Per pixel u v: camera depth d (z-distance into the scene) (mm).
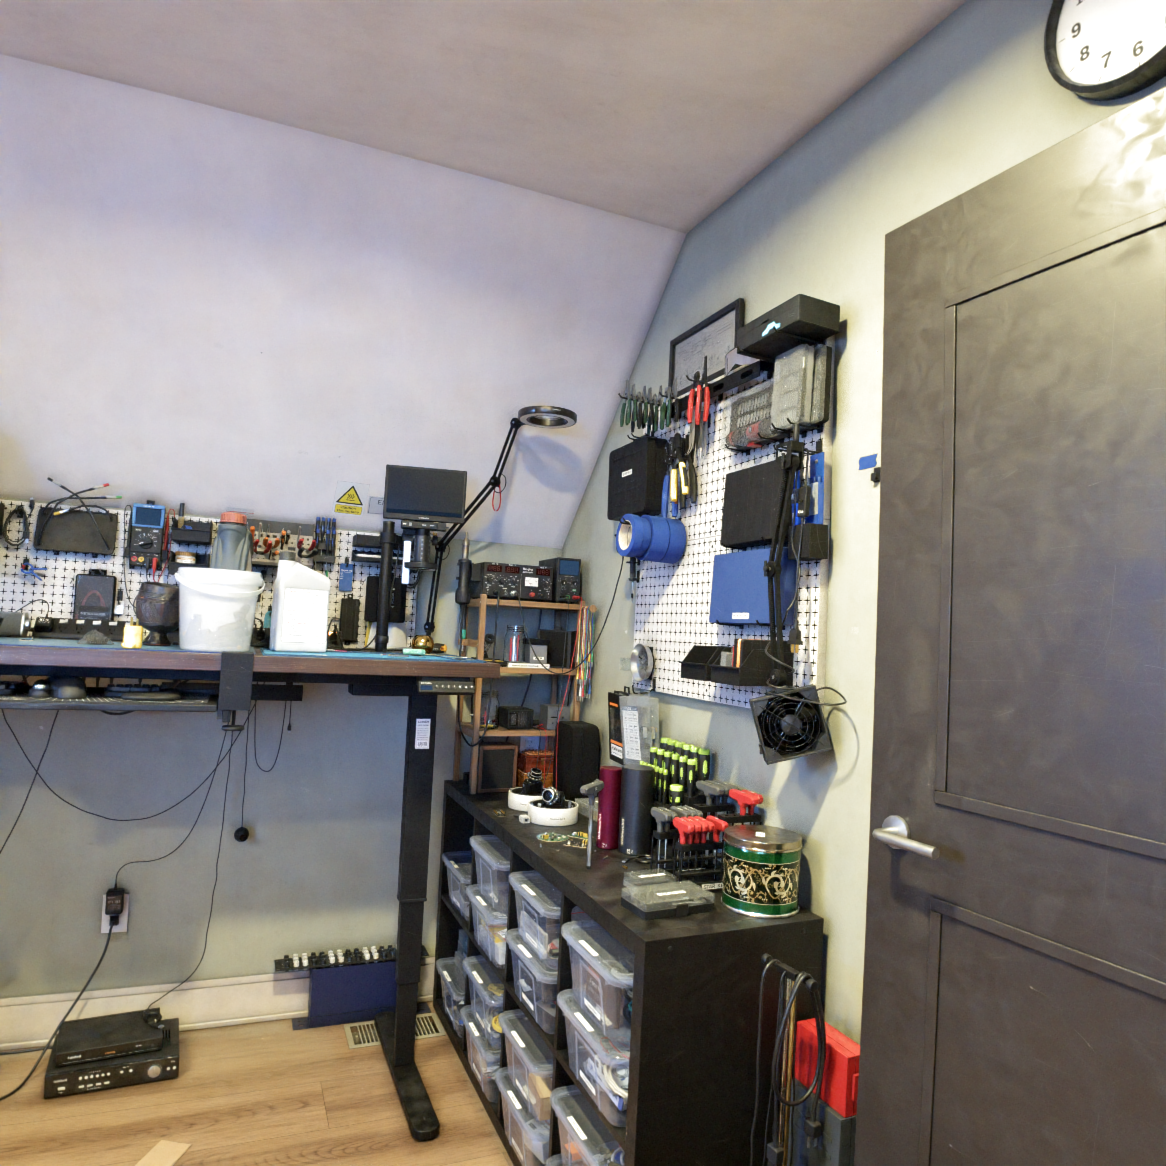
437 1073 2253
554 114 1746
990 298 1167
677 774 1968
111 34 1535
